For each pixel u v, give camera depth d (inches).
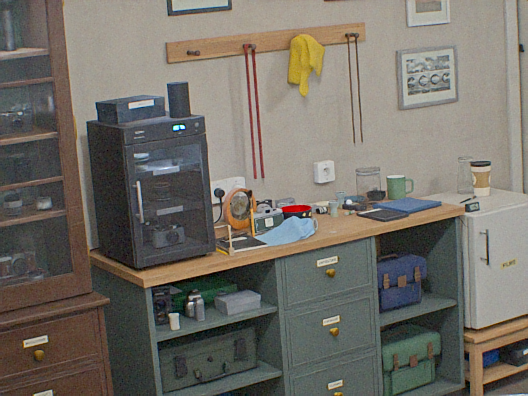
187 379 157.85
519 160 210.58
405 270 175.58
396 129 193.73
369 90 189.24
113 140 148.82
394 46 190.80
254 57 172.92
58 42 141.78
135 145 146.62
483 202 187.35
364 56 187.60
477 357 182.31
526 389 188.70
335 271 163.44
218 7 170.12
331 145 186.58
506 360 192.02
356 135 189.14
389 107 192.16
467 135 203.11
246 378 160.50
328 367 166.79
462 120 201.90
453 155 201.93
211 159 174.27
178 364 155.95
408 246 188.20
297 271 161.06
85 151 162.26
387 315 174.67
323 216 175.99
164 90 167.91
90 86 161.13
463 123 202.14
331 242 162.67
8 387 141.75
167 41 166.91
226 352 160.83
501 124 207.45
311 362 164.94
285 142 181.42
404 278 175.59
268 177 180.63
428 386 183.02
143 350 152.16
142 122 149.65
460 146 202.55
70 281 147.85
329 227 168.35
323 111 184.65
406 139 195.30
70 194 145.99
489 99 204.84
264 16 175.62
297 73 177.36
